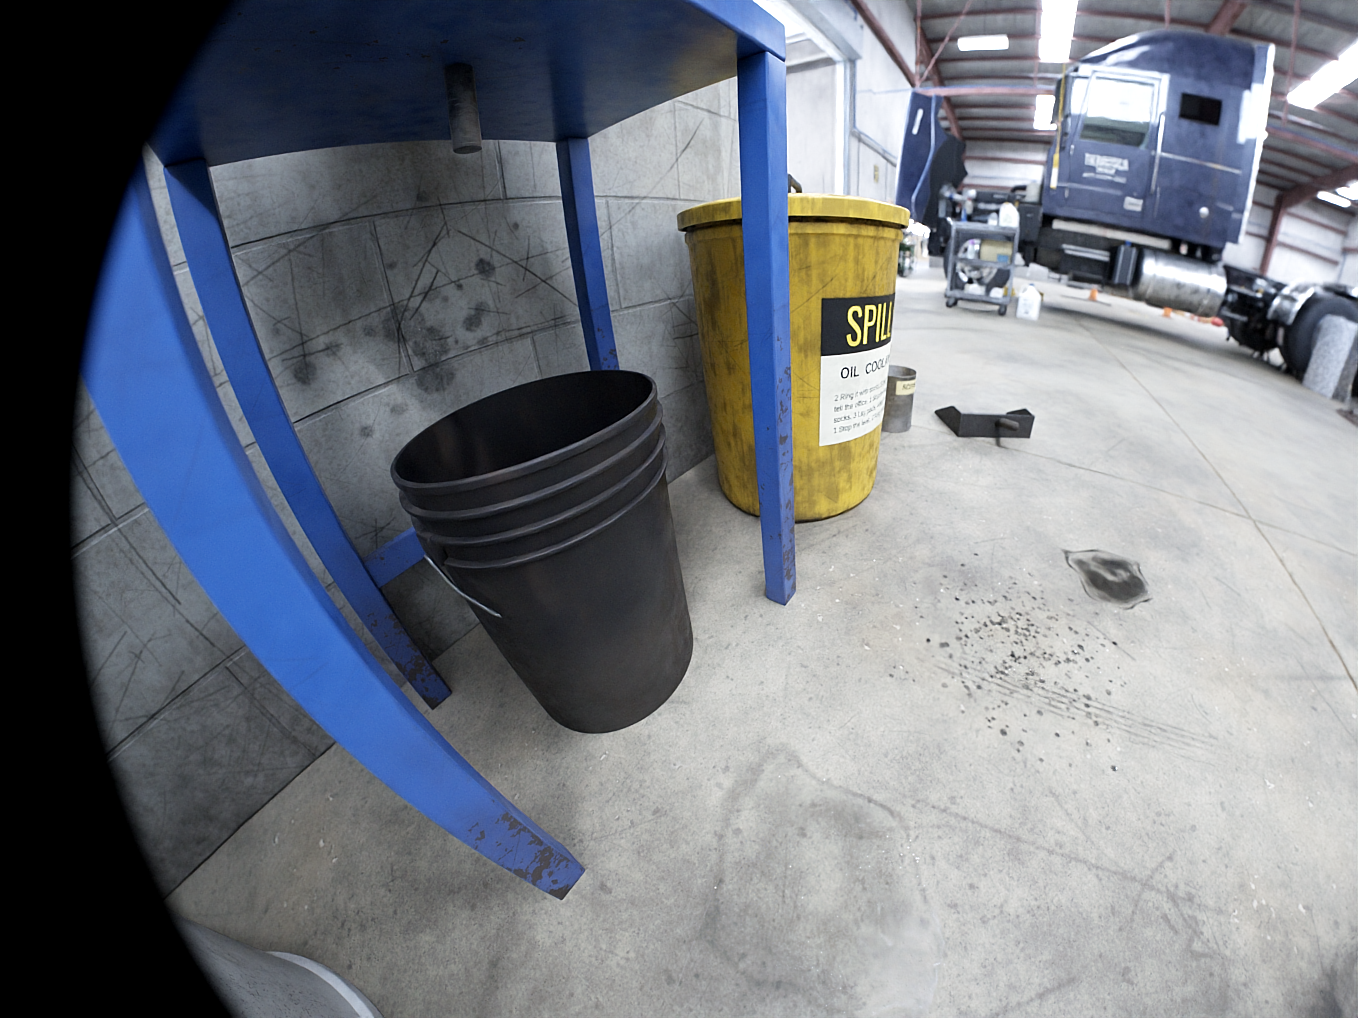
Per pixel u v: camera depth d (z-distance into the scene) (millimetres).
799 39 10895
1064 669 528
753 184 365
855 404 739
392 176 318
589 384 501
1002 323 3444
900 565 734
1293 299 2982
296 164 217
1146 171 3302
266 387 222
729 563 742
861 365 705
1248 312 4230
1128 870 301
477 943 244
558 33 209
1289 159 8813
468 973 220
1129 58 2796
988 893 313
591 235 532
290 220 233
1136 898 276
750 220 386
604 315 599
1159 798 354
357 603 342
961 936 284
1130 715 451
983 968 258
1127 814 349
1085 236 4495
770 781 424
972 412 1402
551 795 386
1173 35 2444
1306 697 400
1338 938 158
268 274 230
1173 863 292
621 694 436
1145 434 1301
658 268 777
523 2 161
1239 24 4791
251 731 257
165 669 166
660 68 305
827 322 633
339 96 162
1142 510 872
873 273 631
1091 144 3484
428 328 426
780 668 555
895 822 382
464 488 252
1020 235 4379
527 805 371
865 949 283
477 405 424
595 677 403
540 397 486
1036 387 1716
